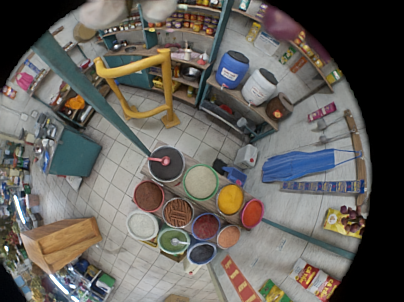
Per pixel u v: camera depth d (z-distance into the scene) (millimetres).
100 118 1488
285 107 587
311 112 364
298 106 535
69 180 1307
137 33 554
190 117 1497
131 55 748
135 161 1458
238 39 371
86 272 1200
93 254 1367
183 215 756
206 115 1503
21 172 1078
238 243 794
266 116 878
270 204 684
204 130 1490
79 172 1180
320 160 273
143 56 766
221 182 756
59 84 598
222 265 768
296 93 466
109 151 1461
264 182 885
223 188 673
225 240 744
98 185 1435
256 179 1042
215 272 774
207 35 393
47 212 1375
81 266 1204
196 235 782
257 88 635
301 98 456
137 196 757
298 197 431
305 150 451
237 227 801
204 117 1501
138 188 812
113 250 1385
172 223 761
